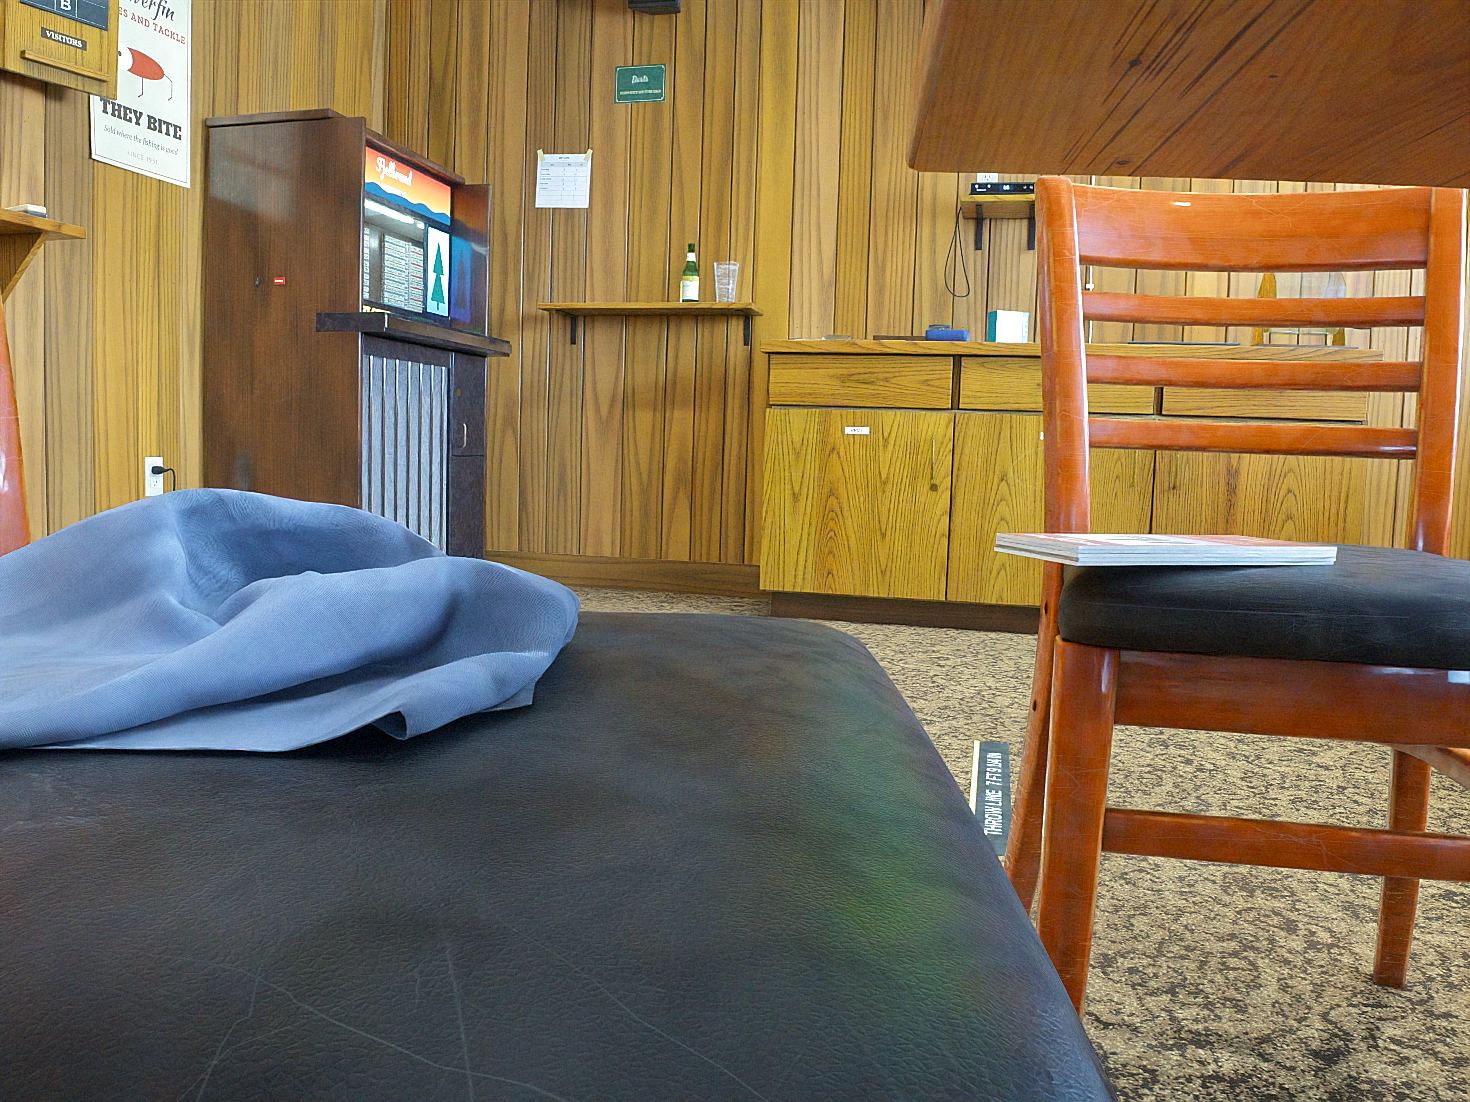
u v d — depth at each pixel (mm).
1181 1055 984
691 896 165
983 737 2130
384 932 150
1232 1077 947
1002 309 3784
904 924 166
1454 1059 972
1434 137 529
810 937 155
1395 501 3538
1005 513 3354
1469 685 684
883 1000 141
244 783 205
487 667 263
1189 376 1121
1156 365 1123
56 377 2831
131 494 3119
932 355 3395
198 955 143
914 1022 137
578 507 4216
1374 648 672
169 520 360
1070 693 731
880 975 148
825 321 3933
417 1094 121
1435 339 1031
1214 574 721
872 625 3499
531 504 4262
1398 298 1067
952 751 2022
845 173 3872
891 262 3860
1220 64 451
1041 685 1115
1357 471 3105
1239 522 3195
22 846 172
